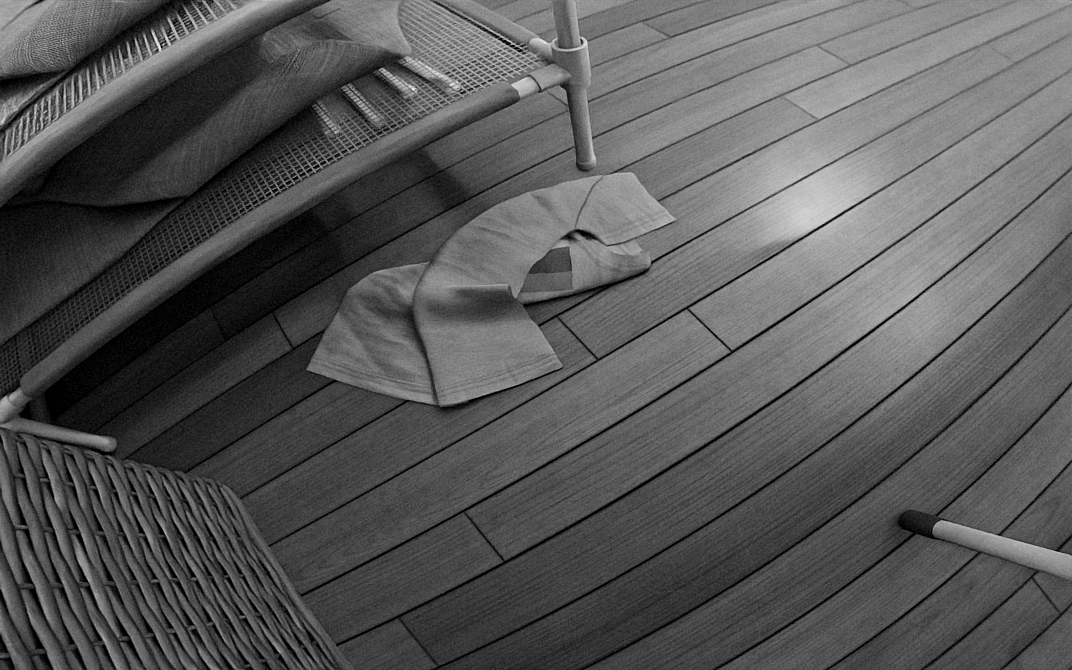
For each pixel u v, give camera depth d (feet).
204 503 1.260
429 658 1.234
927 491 1.252
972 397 1.328
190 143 1.144
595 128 1.824
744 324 1.492
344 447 1.482
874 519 1.247
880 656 1.101
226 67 1.464
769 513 1.292
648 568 1.276
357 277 1.691
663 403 1.434
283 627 1.144
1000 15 1.970
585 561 1.300
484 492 1.395
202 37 0.731
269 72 1.144
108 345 1.730
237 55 1.483
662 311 1.533
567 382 1.485
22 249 1.272
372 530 1.384
